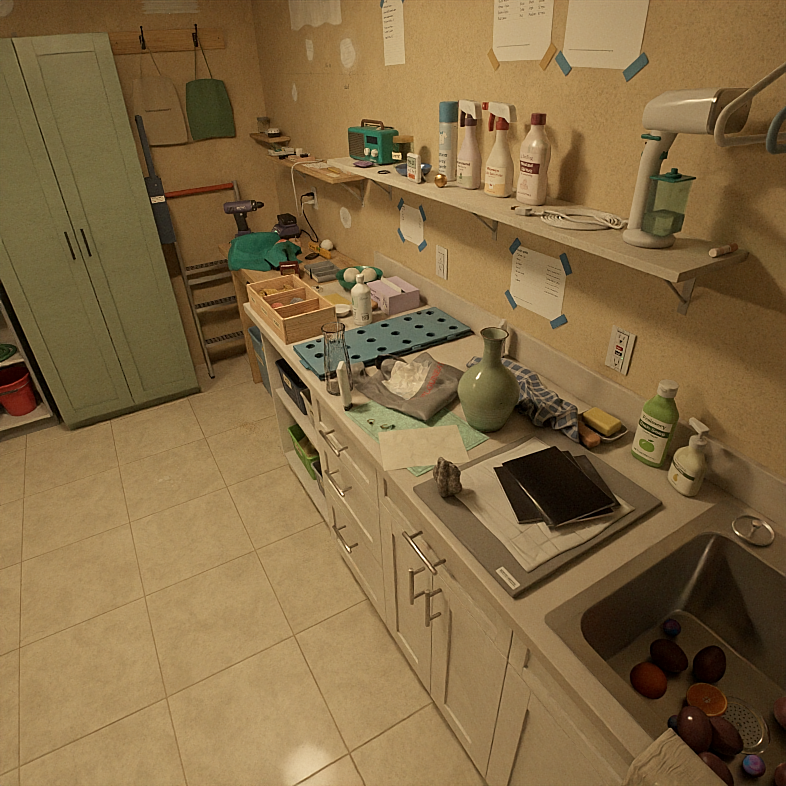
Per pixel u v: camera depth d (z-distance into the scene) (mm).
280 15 2456
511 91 1360
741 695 1001
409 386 1529
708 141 968
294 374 2343
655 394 1257
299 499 2449
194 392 3252
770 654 1009
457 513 1103
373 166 1812
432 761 1506
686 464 1106
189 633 1879
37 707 1652
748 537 1020
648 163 953
